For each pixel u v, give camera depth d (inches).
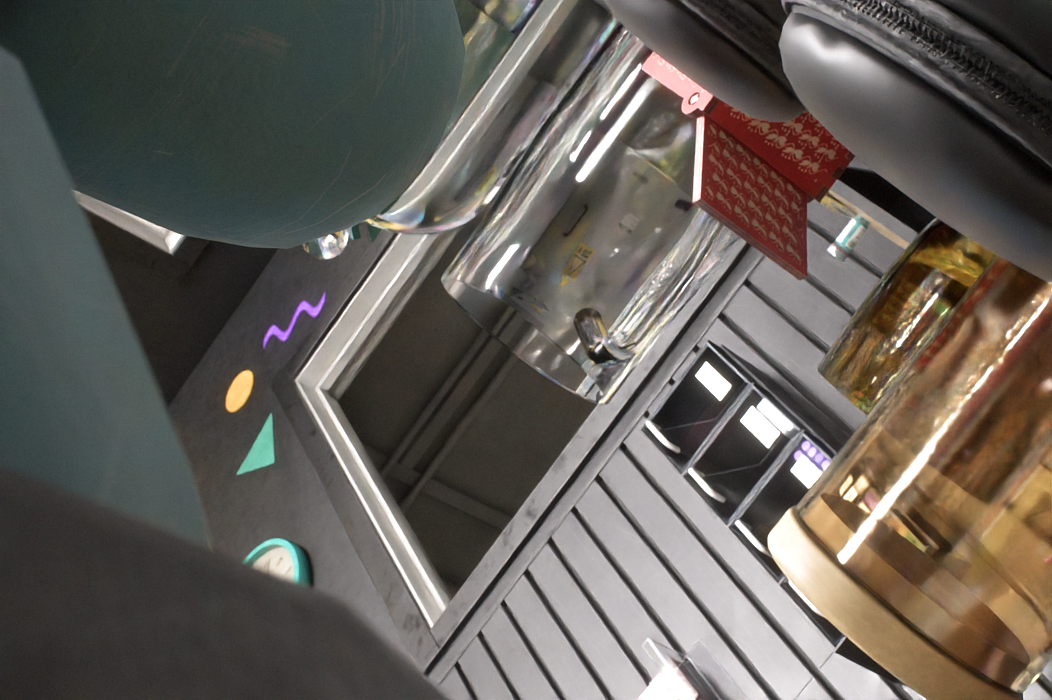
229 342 166.98
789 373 102.89
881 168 10.25
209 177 3.98
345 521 134.24
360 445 147.49
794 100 16.43
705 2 15.56
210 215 4.16
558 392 192.92
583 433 115.42
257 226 4.23
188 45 3.68
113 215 160.56
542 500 115.64
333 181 4.14
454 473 192.13
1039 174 9.01
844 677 88.69
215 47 3.72
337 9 3.89
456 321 181.75
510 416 191.58
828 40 9.60
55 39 3.53
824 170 21.40
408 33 4.08
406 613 122.16
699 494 95.10
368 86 4.01
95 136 3.78
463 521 196.30
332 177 4.12
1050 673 79.61
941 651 15.81
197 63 3.72
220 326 169.43
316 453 142.68
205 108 3.79
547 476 116.41
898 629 15.75
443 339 182.18
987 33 9.00
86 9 3.51
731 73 15.94
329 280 156.27
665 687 95.22
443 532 195.79
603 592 106.23
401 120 4.15
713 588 98.91
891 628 15.77
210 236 4.34
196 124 3.83
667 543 103.67
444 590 128.22
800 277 20.85
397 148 4.20
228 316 169.26
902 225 88.65
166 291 164.90
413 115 4.18
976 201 9.33
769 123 20.75
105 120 3.74
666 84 21.26
